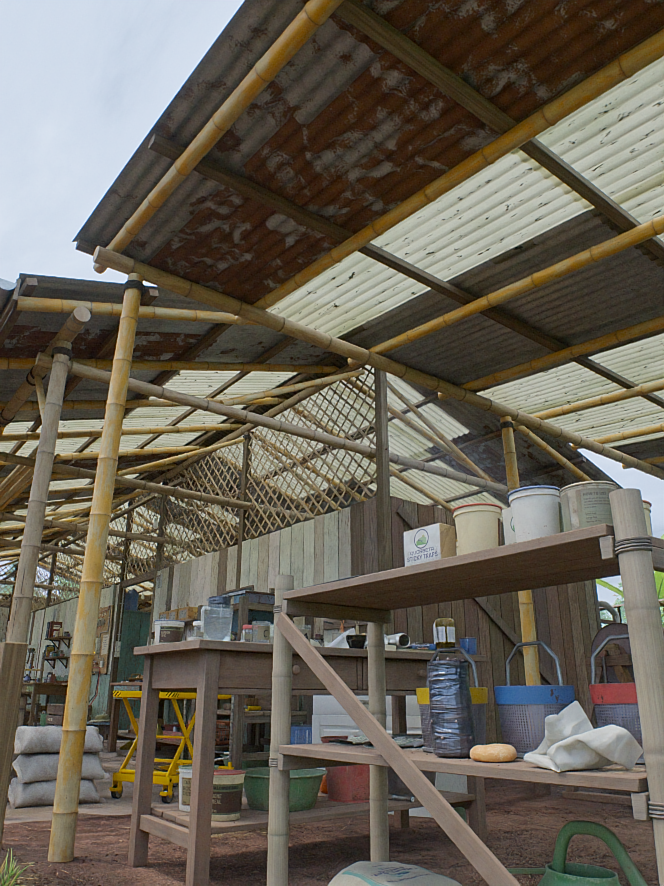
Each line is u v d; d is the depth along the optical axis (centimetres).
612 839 111.3
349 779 267.1
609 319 398.8
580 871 120.1
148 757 251.3
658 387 462.4
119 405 309.3
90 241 352.2
